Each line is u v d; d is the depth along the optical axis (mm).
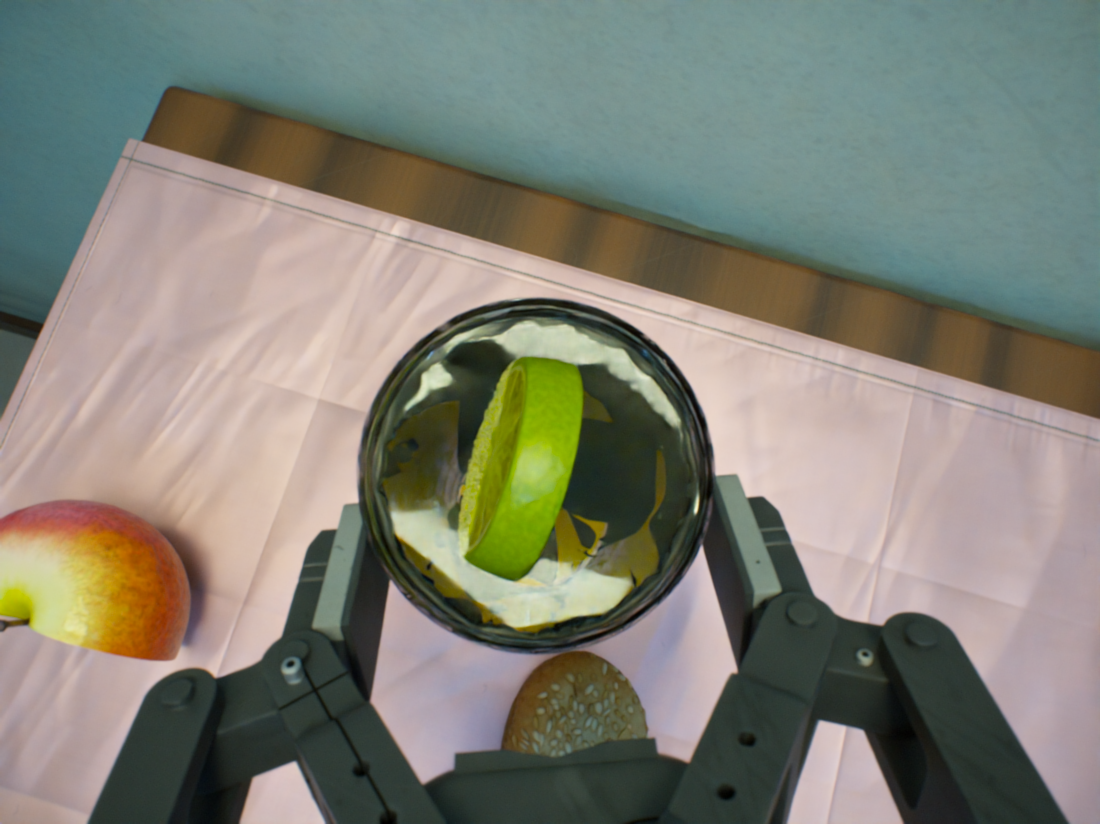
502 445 168
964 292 361
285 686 136
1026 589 323
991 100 246
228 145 354
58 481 319
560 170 361
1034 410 339
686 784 112
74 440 323
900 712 139
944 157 277
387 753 119
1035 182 276
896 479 331
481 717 306
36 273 930
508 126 339
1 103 474
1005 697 314
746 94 276
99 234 342
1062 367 345
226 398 329
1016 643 318
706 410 334
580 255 348
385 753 119
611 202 376
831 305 347
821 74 256
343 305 339
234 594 312
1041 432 337
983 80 239
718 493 172
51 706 301
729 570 161
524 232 350
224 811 139
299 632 146
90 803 295
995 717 123
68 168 550
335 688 135
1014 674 316
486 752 126
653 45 266
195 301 337
